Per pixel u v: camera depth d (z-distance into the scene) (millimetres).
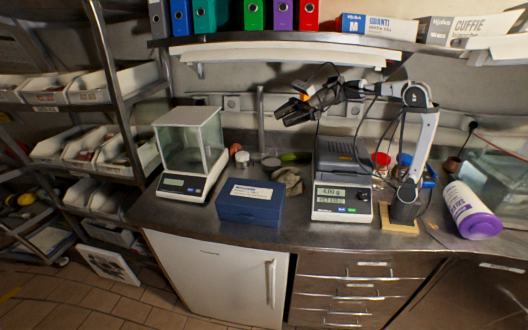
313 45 603
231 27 809
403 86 512
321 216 686
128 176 909
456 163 862
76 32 970
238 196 692
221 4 678
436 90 861
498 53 434
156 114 1162
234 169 964
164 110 1141
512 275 586
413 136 995
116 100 699
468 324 785
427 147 522
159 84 941
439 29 535
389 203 739
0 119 1349
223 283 843
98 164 897
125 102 742
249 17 593
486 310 709
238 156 944
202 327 1106
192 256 770
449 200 666
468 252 544
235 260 731
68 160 929
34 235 1443
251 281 795
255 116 1083
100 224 1411
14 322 1119
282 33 610
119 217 1113
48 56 1055
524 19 519
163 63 969
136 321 1100
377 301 776
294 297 824
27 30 979
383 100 929
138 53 993
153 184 867
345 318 892
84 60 1047
